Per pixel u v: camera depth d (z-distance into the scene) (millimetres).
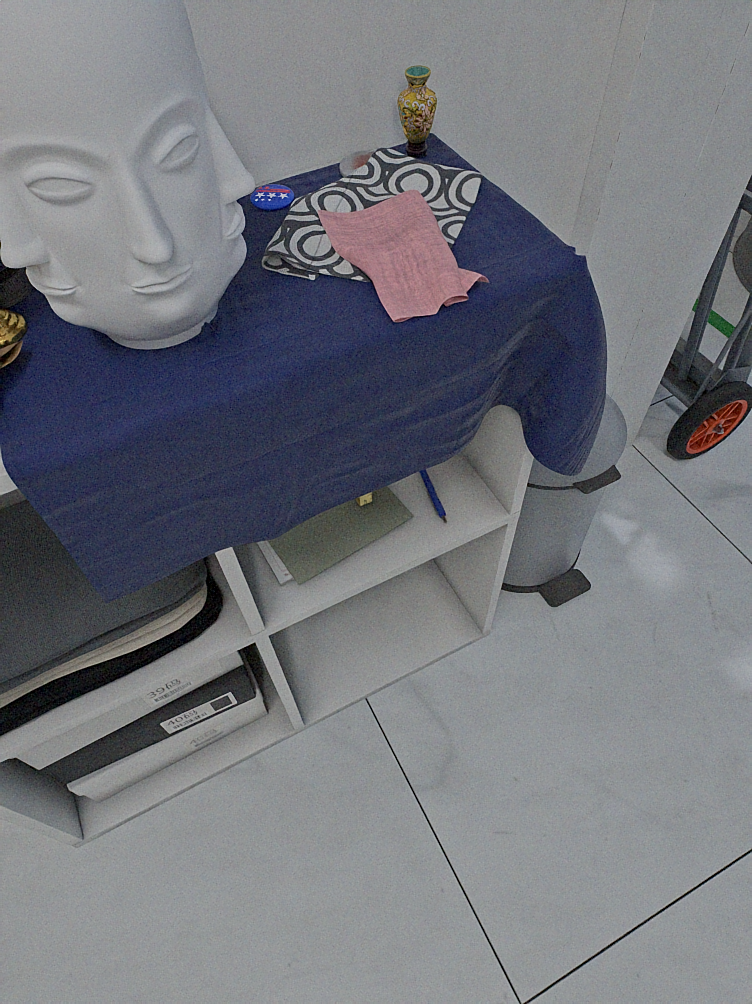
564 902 983
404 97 655
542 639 1226
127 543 570
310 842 1042
